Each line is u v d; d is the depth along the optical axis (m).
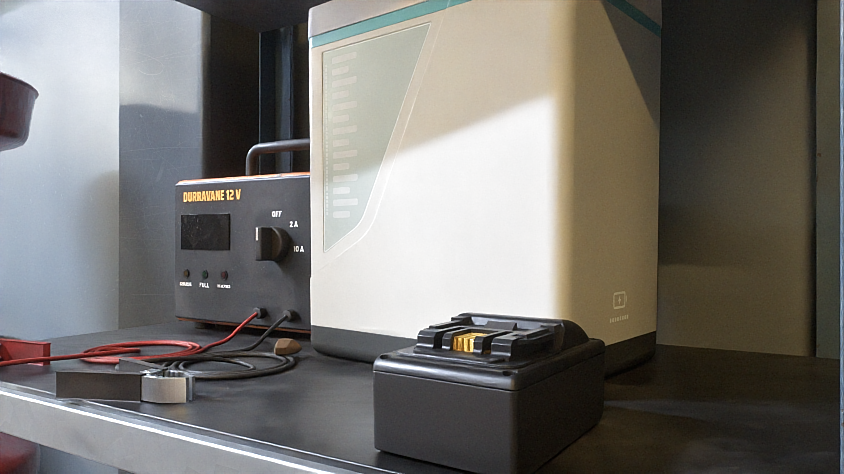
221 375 0.444
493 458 0.257
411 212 0.461
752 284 0.619
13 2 1.339
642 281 0.481
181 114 0.875
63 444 0.387
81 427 0.377
